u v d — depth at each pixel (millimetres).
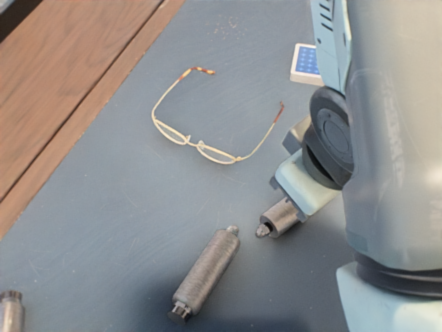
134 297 683
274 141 827
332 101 445
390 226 164
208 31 962
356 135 198
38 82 884
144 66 910
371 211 171
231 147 819
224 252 689
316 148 517
